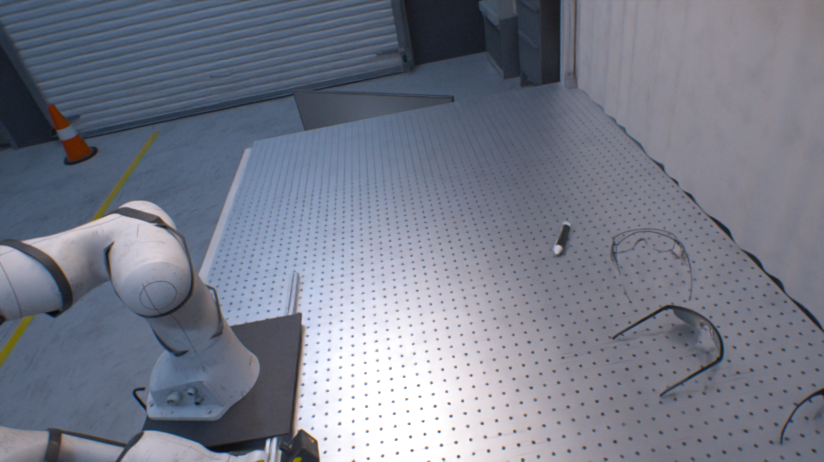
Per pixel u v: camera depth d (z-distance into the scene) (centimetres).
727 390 83.2
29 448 62.4
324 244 134.6
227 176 335.0
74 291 72.3
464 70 420.9
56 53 398.6
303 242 136.9
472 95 376.6
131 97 425.8
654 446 77.8
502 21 365.2
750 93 97.8
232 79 427.1
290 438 89.4
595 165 144.1
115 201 332.8
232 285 126.9
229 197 164.2
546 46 313.1
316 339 107.7
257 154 186.3
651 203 126.2
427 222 135.1
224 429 90.0
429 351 100.2
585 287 107.2
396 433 87.0
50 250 70.0
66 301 71.4
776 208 96.9
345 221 141.7
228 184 325.6
